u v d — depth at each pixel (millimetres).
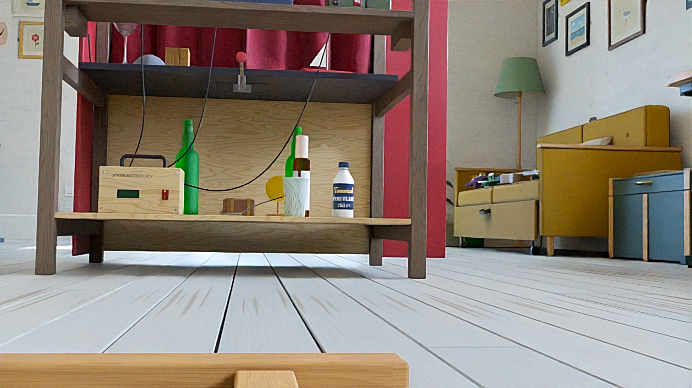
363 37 2988
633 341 1025
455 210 6211
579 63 6144
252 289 1759
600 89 5765
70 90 6552
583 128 5469
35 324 1092
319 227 2982
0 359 540
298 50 3007
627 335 1083
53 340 944
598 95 5796
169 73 2483
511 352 914
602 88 5733
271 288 1796
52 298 1472
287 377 520
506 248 6302
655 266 3366
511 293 1775
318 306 1409
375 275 2366
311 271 2523
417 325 1155
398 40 2352
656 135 4612
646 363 853
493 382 732
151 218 2166
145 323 1123
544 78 6868
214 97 2933
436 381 731
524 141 6994
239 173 2956
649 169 4533
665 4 4887
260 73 2490
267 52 2945
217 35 2920
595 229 4479
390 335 1041
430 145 3056
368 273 2465
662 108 4628
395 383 557
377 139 2988
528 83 6565
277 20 2334
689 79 3171
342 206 2310
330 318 1225
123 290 1674
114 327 1072
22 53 6501
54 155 2139
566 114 6373
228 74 2483
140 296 1541
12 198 6458
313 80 2559
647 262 3814
